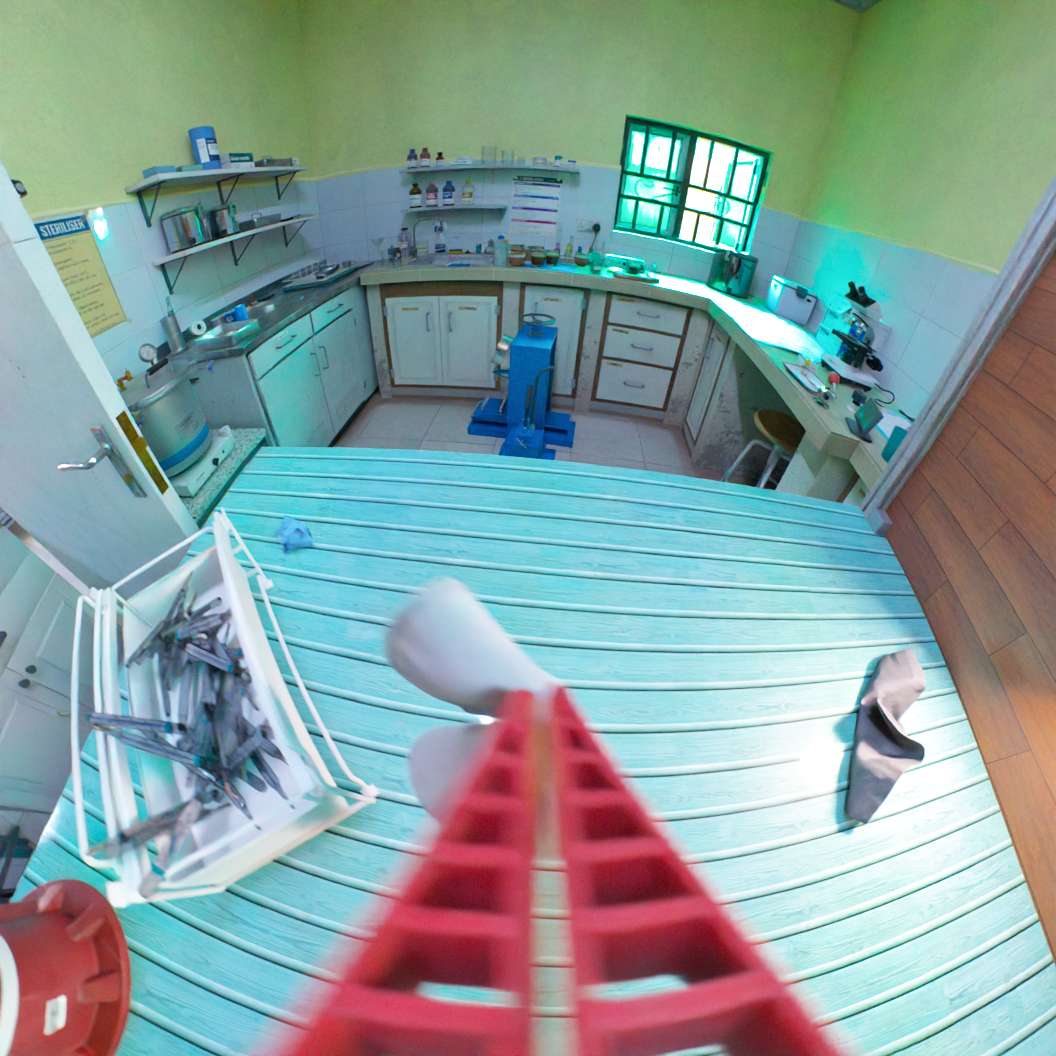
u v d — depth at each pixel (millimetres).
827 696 403
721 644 457
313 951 195
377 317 1985
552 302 1900
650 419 2404
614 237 1989
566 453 2107
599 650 447
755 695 409
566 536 559
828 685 414
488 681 92
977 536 390
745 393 1733
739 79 1106
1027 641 284
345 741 347
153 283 931
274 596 452
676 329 1932
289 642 413
